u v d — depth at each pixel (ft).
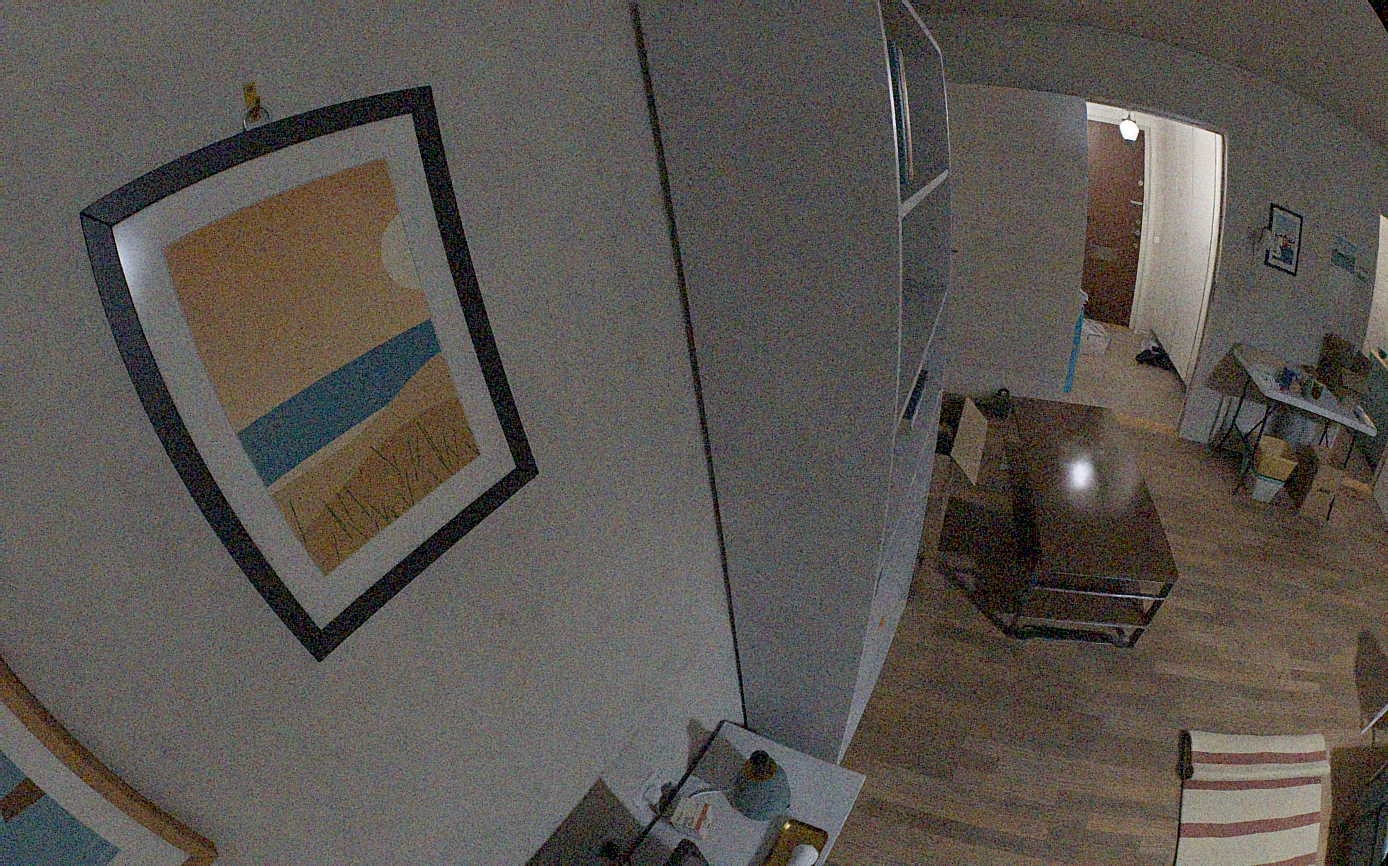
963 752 4.365
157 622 0.736
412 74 1.061
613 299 2.006
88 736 0.470
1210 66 3.481
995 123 6.792
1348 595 2.645
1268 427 5.803
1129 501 4.939
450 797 1.638
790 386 2.301
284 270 0.908
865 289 1.855
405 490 1.332
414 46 1.027
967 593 6.183
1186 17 2.496
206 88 0.603
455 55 1.145
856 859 3.695
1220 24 2.027
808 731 4.028
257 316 0.878
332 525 1.144
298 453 1.035
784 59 1.493
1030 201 7.284
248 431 0.910
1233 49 2.455
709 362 2.486
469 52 1.178
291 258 0.915
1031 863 3.004
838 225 1.772
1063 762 3.797
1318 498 4.098
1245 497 5.603
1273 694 2.749
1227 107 3.699
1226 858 1.596
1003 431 9.051
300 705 1.106
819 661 3.338
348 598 1.204
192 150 0.642
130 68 0.393
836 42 1.360
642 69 1.813
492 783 1.841
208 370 0.797
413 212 1.162
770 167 1.782
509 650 1.851
